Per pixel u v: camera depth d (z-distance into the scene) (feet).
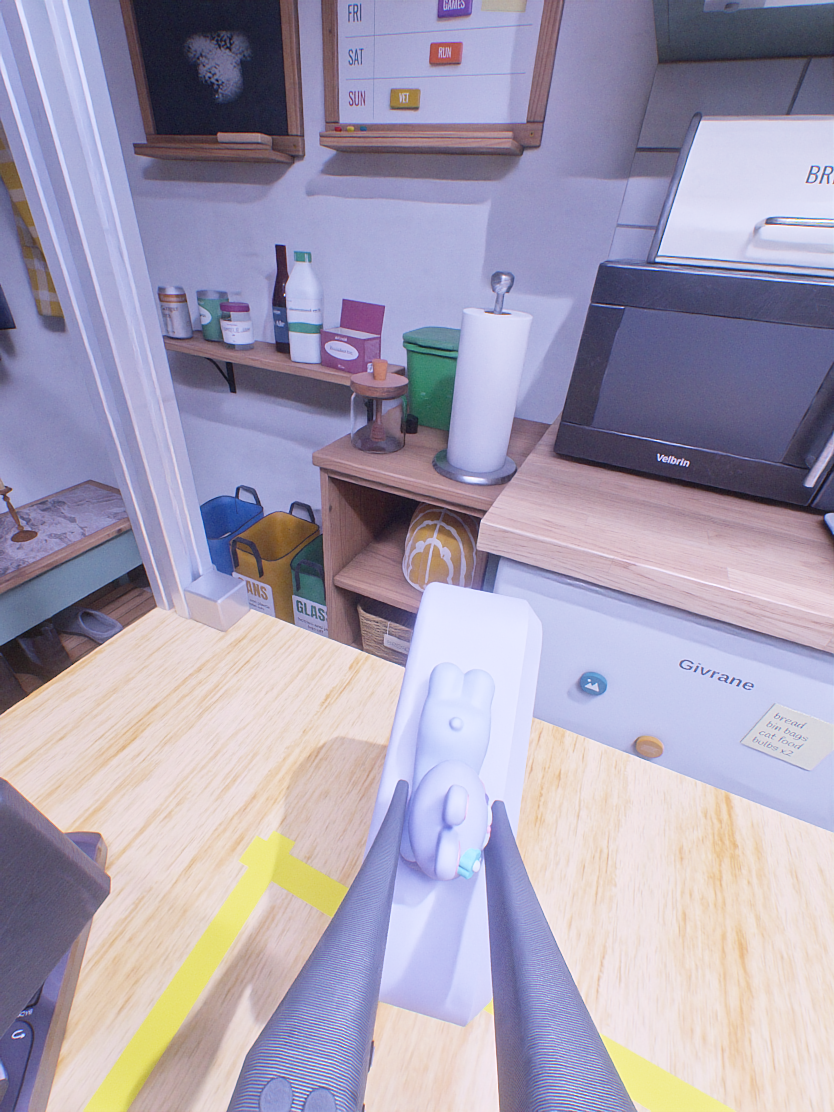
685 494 2.175
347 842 0.942
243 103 3.284
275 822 0.964
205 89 3.342
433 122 2.890
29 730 1.098
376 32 2.790
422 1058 0.702
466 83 2.734
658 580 1.667
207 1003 0.736
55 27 0.781
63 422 4.850
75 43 0.789
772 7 1.794
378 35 2.793
